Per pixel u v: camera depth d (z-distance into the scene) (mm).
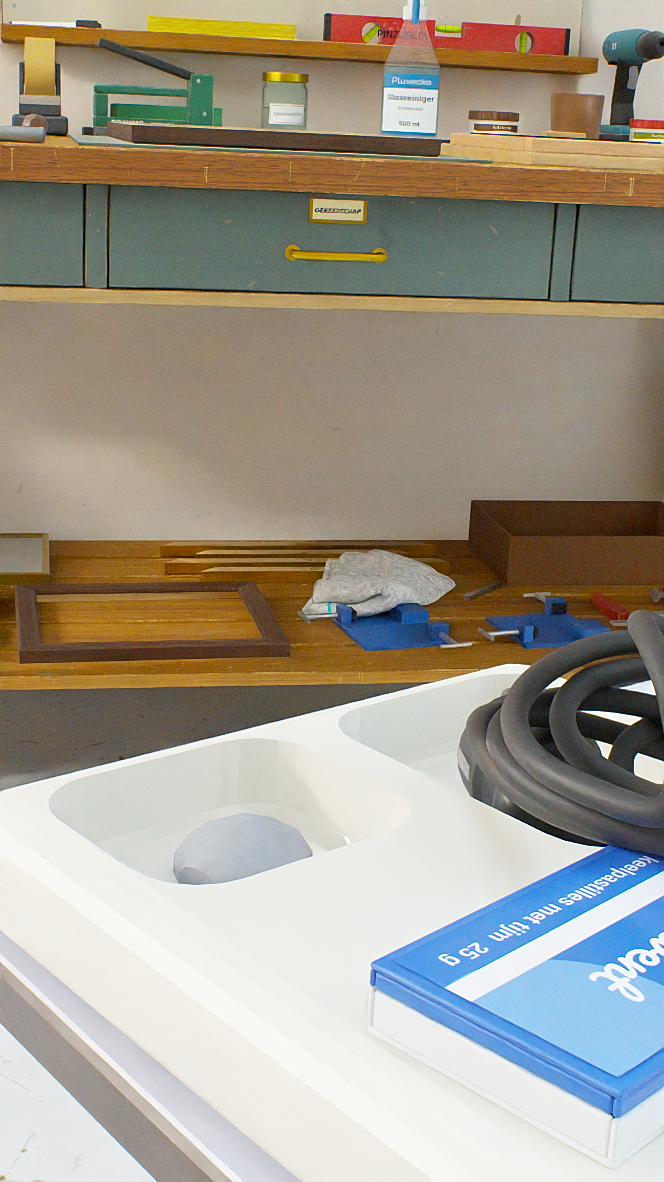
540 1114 262
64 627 2155
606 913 306
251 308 2652
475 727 380
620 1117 252
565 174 1757
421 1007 278
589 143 1819
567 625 2252
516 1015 269
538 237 1829
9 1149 1474
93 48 2487
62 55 2481
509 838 372
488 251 1824
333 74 2565
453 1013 273
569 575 2469
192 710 2593
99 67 2497
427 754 474
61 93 2498
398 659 2092
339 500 2778
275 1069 292
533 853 365
